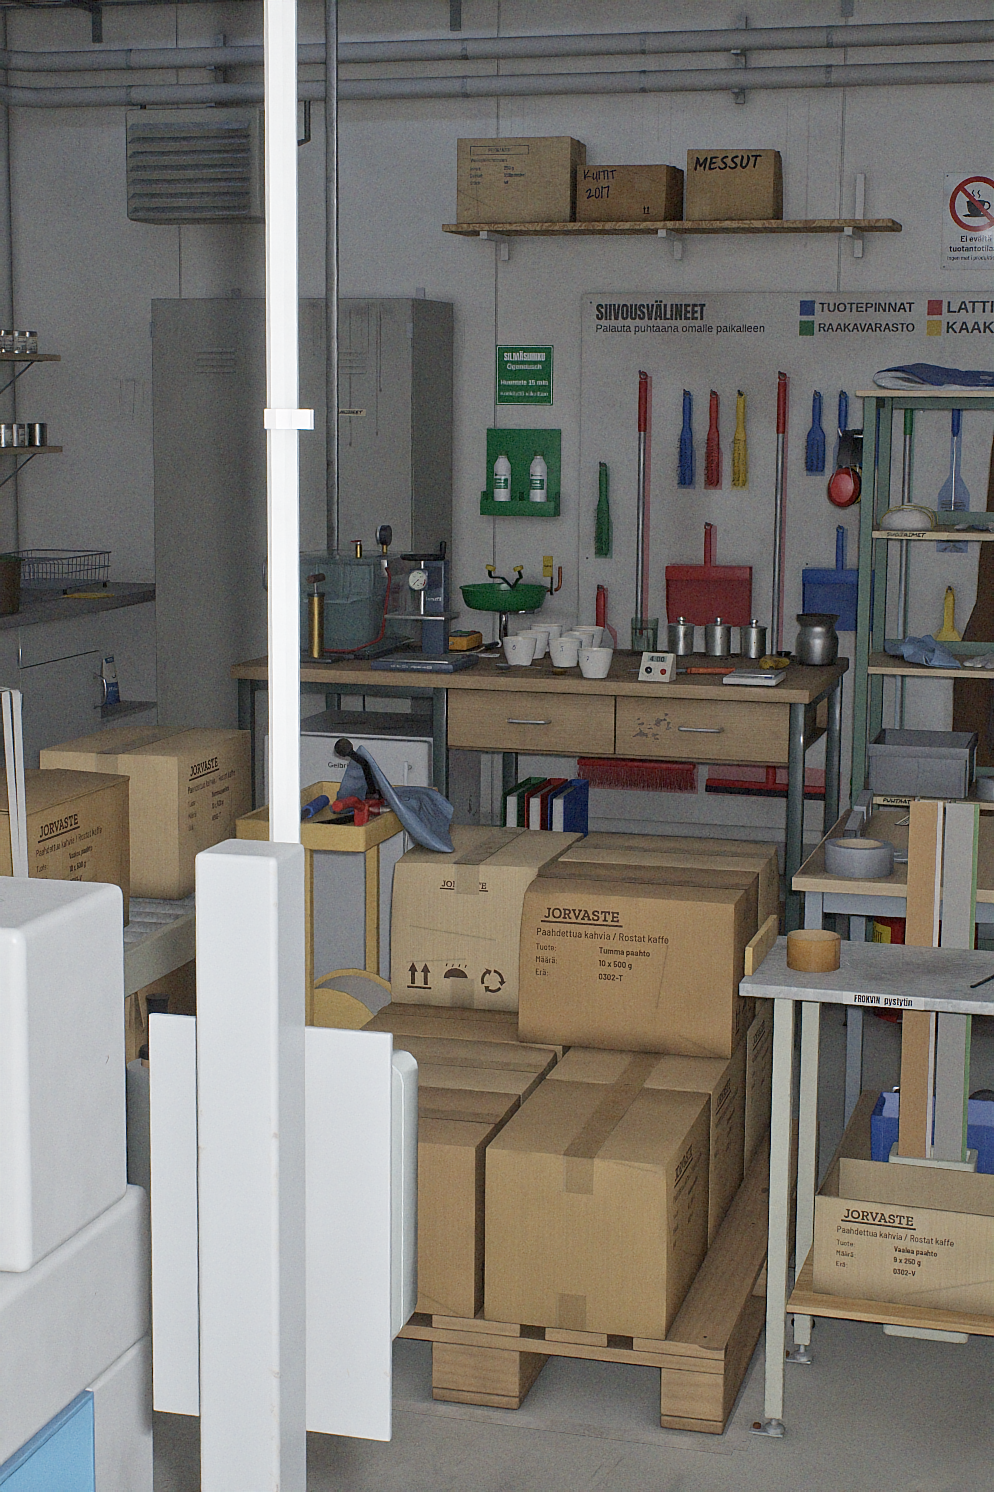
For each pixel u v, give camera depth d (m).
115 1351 1.454
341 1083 0.998
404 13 7.918
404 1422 3.721
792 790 5.761
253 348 7.744
